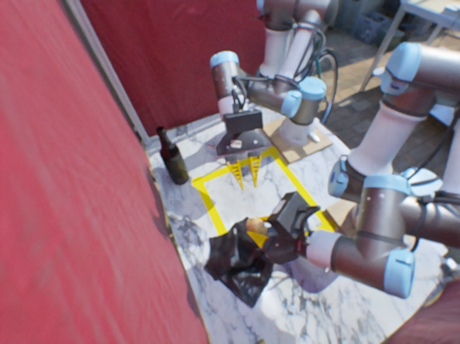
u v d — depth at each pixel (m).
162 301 0.268
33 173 0.136
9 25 0.168
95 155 0.275
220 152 0.440
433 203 0.264
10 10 0.173
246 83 0.471
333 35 2.963
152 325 0.207
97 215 0.205
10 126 0.133
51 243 0.124
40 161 0.151
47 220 0.129
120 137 0.428
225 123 0.369
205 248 0.542
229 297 0.475
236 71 0.426
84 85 0.317
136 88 0.613
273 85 0.464
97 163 0.272
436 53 0.251
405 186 0.272
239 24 0.610
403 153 1.663
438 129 1.816
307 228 0.342
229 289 0.480
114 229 0.230
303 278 0.494
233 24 0.603
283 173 0.670
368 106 2.010
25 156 0.136
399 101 0.295
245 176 0.667
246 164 0.694
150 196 0.501
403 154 1.657
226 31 0.610
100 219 0.207
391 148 0.343
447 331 0.320
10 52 0.162
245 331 0.435
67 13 0.395
